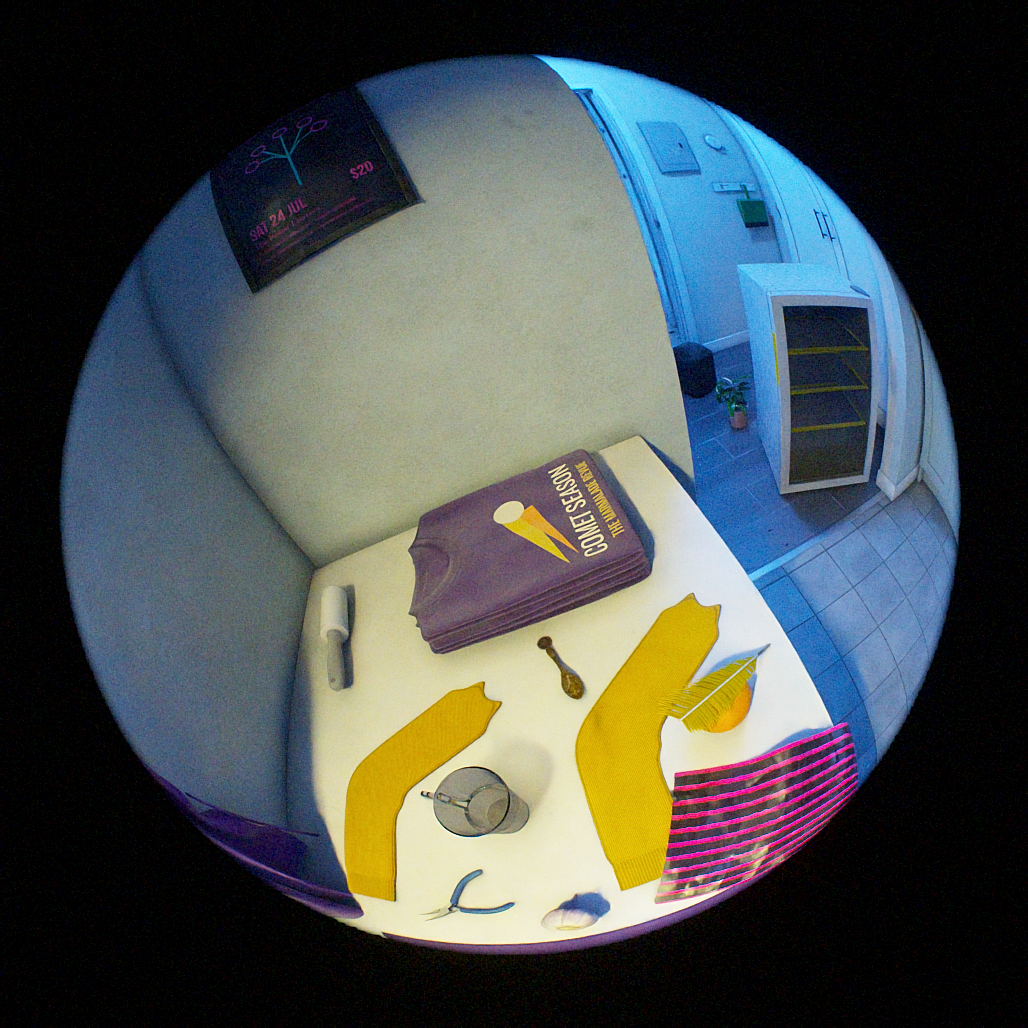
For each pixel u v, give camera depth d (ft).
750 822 0.924
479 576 2.089
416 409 2.512
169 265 1.529
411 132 1.507
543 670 1.794
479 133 1.580
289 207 1.614
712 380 7.237
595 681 1.665
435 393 2.475
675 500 2.236
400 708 1.878
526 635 1.967
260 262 1.766
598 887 0.966
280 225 1.667
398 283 2.056
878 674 2.741
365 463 2.658
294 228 1.705
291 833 1.396
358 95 1.156
